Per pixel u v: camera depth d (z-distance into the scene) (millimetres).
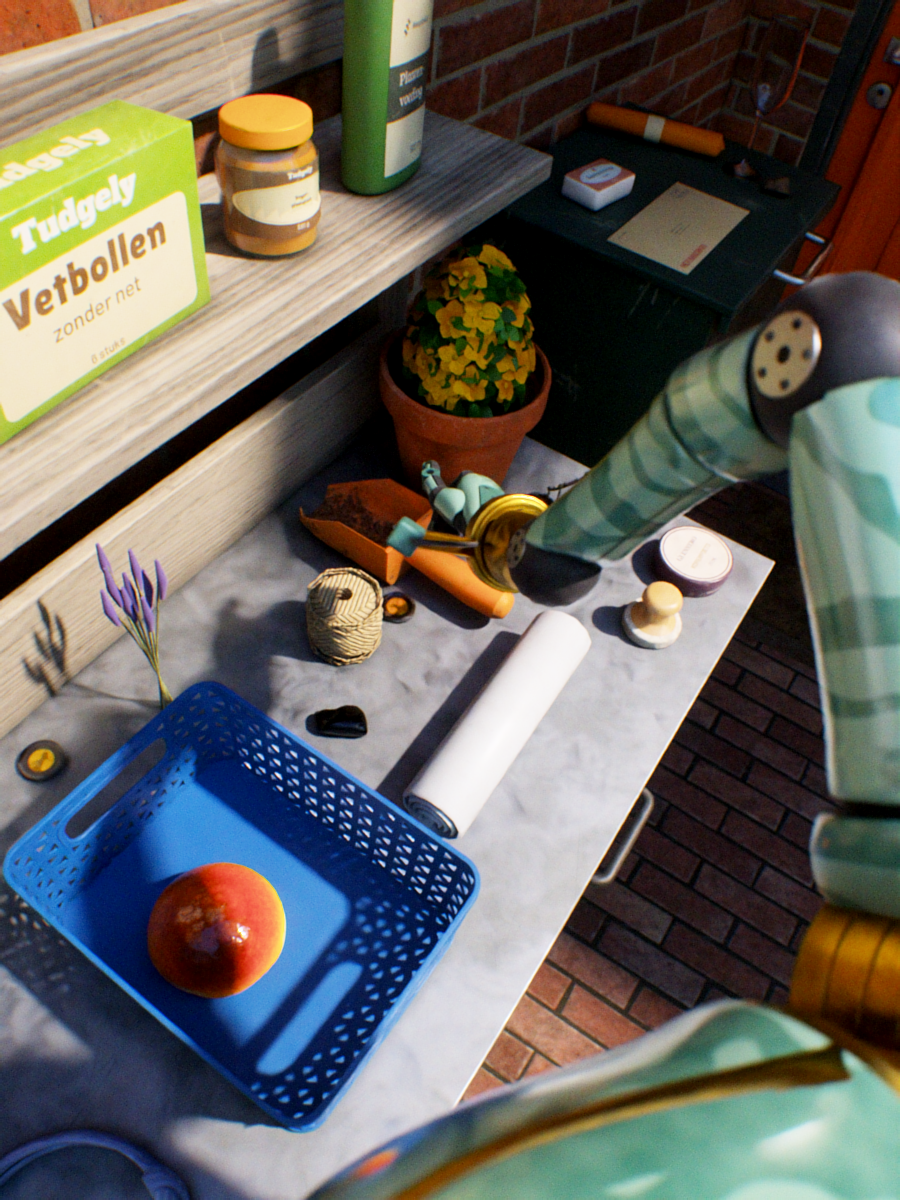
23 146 462
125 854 681
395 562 856
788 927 1603
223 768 735
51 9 520
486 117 1041
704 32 1491
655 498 403
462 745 714
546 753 785
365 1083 607
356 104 645
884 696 270
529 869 717
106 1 546
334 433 957
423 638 849
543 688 765
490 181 745
